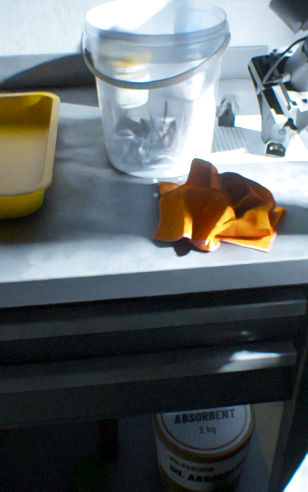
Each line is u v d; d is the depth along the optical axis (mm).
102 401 809
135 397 812
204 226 670
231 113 920
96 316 688
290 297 715
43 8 1019
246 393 837
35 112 942
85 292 633
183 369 754
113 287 633
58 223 701
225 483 1084
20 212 700
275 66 752
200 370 759
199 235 665
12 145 871
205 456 1007
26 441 1250
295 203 738
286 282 660
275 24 1084
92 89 1077
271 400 860
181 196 678
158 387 806
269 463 1382
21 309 696
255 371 811
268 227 659
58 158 844
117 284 632
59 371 739
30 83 1081
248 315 711
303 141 889
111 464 1203
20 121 942
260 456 1217
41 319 684
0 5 1007
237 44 1097
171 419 1074
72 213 719
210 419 1074
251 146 874
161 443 1052
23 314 691
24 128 923
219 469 1038
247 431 1051
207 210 676
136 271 625
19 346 729
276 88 1158
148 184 779
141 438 1256
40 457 1217
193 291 651
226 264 634
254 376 817
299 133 892
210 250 647
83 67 1076
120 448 1235
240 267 639
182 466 1044
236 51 1093
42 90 1074
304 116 870
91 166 823
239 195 700
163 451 1067
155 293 646
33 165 817
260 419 1489
